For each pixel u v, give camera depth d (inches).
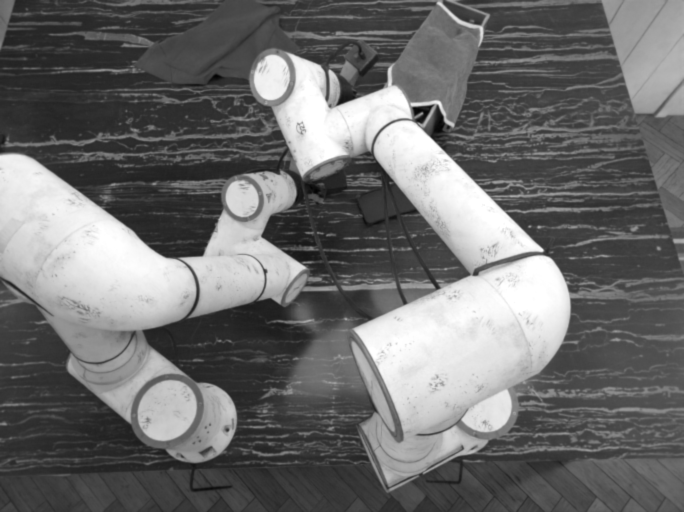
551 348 19.41
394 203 29.01
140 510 63.94
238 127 52.07
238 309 44.59
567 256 46.94
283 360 42.91
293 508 64.19
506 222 22.78
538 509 64.53
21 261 20.16
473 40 48.17
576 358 43.30
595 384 42.48
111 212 48.12
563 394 42.13
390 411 18.22
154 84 54.05
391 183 49.02
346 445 40.37
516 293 19.24
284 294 34.77
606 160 51.05
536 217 48.47
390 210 48.29
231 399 41.63
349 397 41.80
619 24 70.88
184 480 65.29
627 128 52.58
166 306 22.02
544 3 59.28
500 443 40.59
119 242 20.89
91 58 55.28
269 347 43.32
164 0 58.73
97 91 53.58
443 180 24.97
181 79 53.96
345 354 43.17
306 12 58.33
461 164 50.68
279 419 41.07
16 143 50.94
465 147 51.47
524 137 52.02
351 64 34.66
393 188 49.23
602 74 55.30
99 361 31.23
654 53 75.78
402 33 57.28
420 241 47.35
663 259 46.95
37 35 56.40
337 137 29.42
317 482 65.37
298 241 47.20
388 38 56.97
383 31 57.37
